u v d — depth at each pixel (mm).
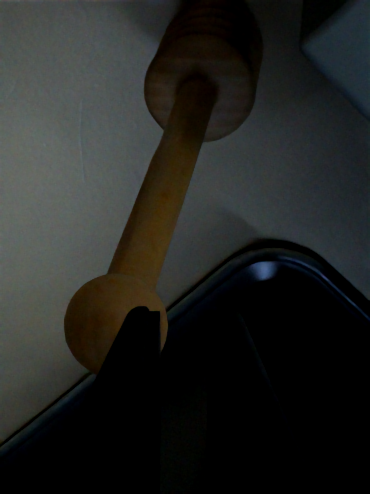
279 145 215
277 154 216
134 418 83
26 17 215
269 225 224
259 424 80
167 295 240
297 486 73
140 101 218
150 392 86
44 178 233
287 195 220
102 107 221
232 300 233
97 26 212
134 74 215
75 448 79
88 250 239
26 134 229
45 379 261
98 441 80
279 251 223
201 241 230
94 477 76
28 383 264
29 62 220
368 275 224
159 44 211
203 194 225
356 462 201
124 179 228
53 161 230
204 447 202
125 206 231
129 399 85
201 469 198
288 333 216
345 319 227
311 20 136
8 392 267
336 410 206
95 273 242
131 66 215
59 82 221
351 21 129
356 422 208
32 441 271
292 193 219
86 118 223
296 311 220
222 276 229
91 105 221
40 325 253
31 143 230
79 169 230
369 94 133
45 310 251
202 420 210
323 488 190
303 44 133
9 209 239
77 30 214
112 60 215
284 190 219
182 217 229
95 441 80
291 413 200
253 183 220
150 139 222
